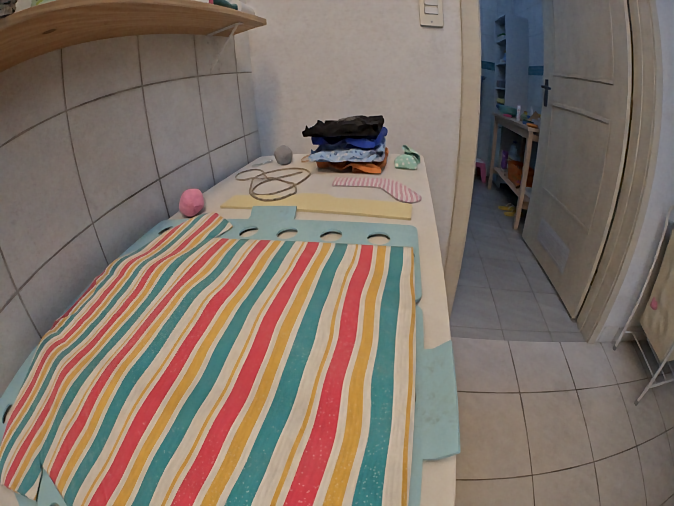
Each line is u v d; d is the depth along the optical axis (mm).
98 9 177
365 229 400
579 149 979
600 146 793
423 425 168
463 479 668
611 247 796
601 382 762
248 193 600
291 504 128
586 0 535
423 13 600
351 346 227
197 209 515
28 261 221
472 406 875
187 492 126
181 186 597
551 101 1178
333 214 468
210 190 661
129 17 261
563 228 1211
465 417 845
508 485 606
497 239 1805
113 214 407
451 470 145
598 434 595
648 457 363
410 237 374
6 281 173
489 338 1119
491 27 2133
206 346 231
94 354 210
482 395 902
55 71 200
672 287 468
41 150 220
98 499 100
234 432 166
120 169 408
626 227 684
